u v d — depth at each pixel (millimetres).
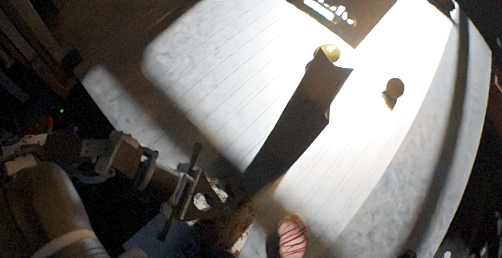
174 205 390
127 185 1381
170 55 722
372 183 614
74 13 799
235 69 708
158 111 664
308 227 577
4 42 440
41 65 565
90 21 772
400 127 667
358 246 570
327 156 636
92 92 680
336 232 574
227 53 725
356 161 633
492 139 1539
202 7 789
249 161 627
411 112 686
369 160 634
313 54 696
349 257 561
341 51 702
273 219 584
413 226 601
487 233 1257
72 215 207
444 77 752
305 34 761
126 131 644
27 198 181
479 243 1237
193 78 698
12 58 481
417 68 743
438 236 605
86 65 712
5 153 291
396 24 810
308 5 808
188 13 780
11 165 256
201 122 657
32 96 1553
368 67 729
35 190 189
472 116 742
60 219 196
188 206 398
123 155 349
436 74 746
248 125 656
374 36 776
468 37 877
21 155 286
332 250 561
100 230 1285
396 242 584
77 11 802
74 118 916
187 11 781
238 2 798
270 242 565
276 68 714
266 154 634
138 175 406
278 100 682
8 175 230
